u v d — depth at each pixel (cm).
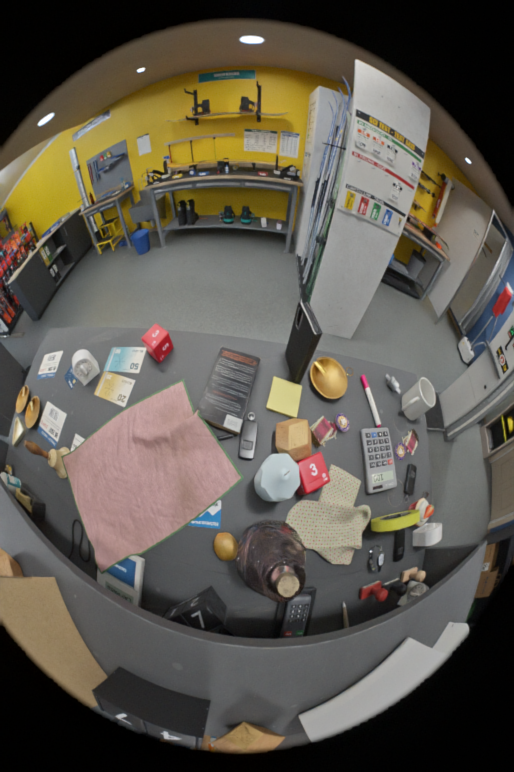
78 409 47.1
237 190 213.3
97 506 36.3
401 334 176.6
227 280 201.0
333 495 38.6
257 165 178.5
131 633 10.3
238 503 38.9
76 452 41.5
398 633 7.7
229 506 38.6
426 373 155.2
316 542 34.2
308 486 34.6
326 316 154.9
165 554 33.5
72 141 89.6
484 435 107.2
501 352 47.2
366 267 109.4
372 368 52.8
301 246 210.5
